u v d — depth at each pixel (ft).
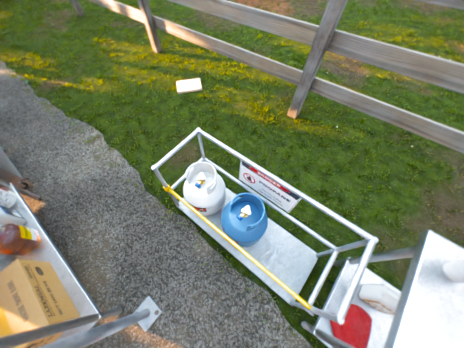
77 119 7.095
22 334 2.032
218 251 4.537
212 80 7.978
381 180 5.310
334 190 5.215
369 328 3.088
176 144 6.281
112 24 11.129
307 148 5.978
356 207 4.947
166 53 9.231
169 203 5.219
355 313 3.195
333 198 5.098
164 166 5.852
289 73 5.971
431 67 3.911
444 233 4.535
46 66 9.075
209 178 4.161
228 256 4.472
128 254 4.577
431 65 3.892
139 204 5.230
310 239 4.590
